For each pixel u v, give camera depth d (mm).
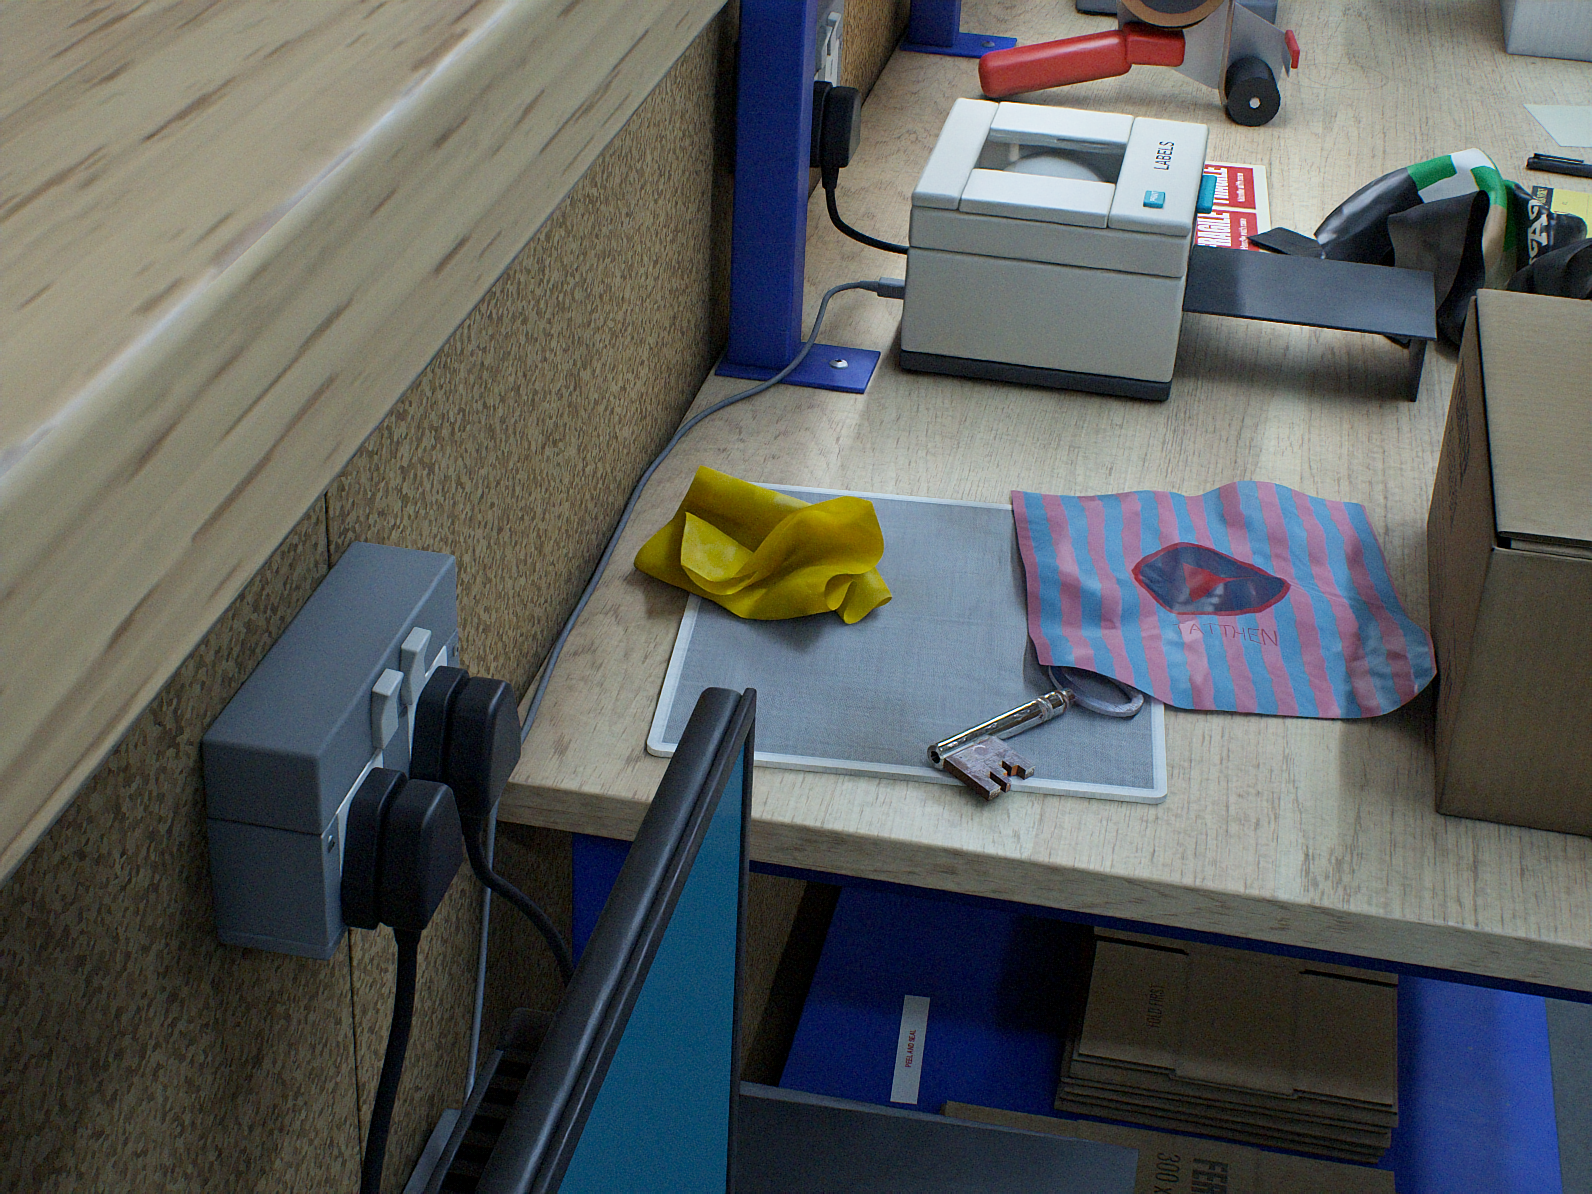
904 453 1482
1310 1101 2024
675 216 1436
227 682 855
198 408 141
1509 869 1138
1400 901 1112
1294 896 1112
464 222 185
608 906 622
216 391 143
